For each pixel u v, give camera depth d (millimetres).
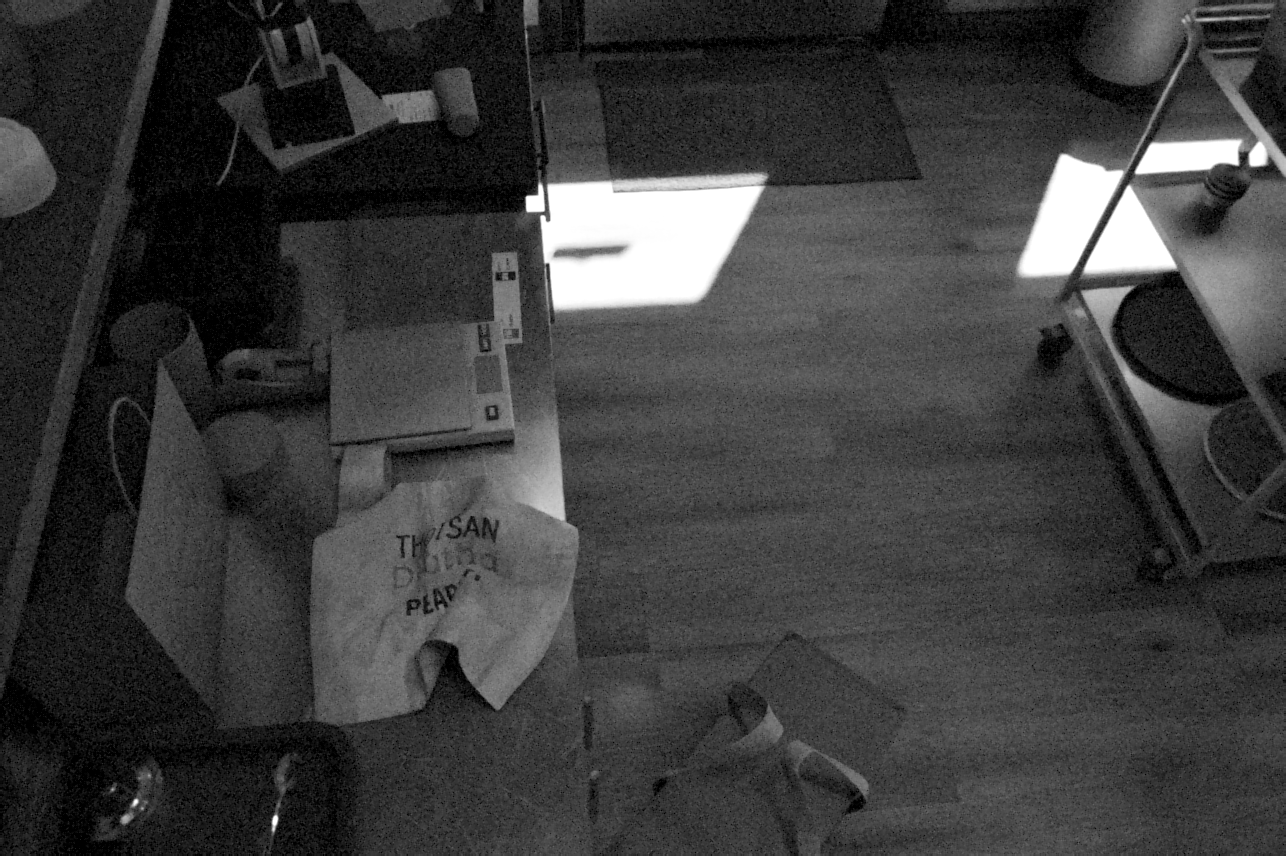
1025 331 2777
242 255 1516
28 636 998
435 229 1642
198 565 1179
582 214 2962
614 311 2758
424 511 1326
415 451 1403
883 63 3421
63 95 993
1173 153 3221
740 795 1758
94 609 974
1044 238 2983
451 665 1233
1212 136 3276
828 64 3399
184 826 1114
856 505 2445
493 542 1283
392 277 1580
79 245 883
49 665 1048
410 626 1242
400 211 1699
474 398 1420
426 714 1198
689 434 2542
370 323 1527
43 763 1149
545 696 1216
